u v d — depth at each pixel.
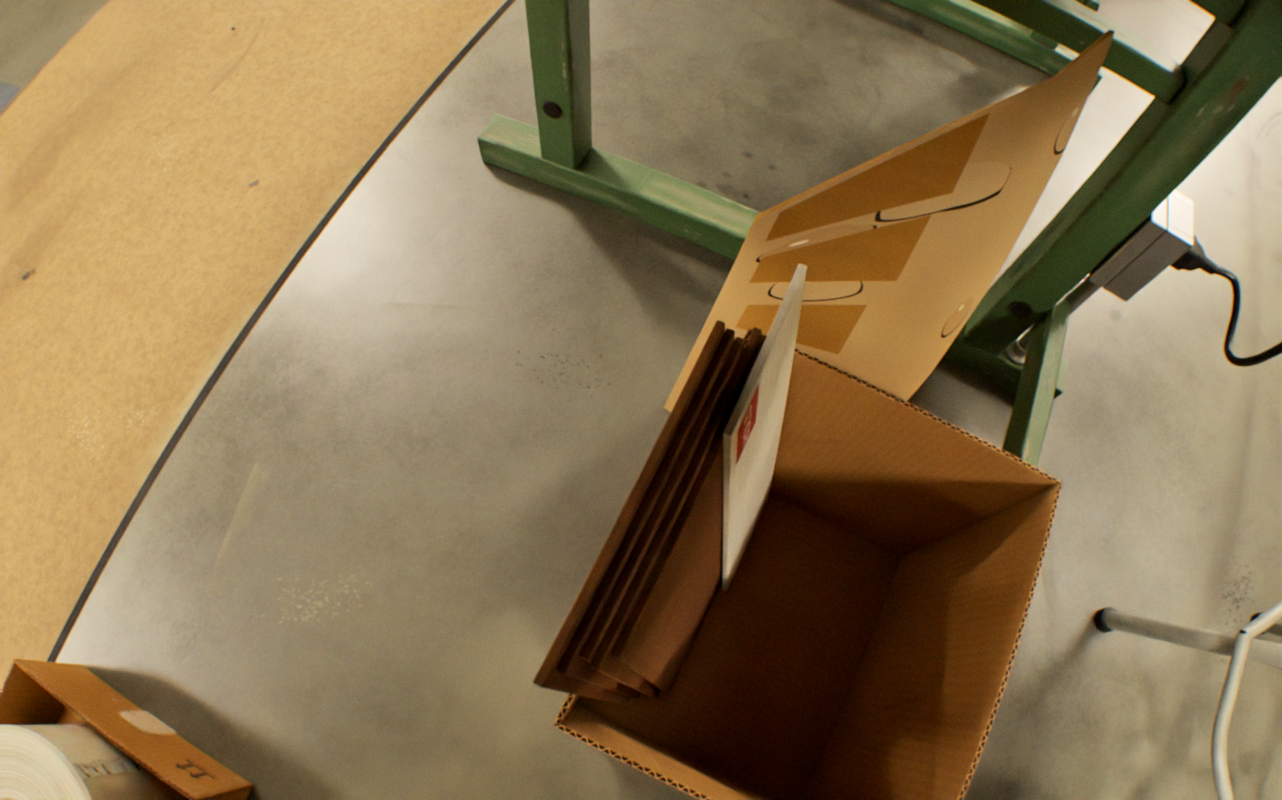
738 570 0.728
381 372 0.814
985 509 0.538
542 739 0.681
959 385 0.795
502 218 0.881
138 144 0.952
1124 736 0.652
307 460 0.781
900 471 0.559
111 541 0.749
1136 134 0.443
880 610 0.709
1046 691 0.676
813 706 0.680
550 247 0.864
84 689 0.637
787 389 0.514
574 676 0.330
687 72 0.963
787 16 1.007
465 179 0.904
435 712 0.691
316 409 0.801
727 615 0.713
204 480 0.776
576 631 0.313
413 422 0.793
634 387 0.801
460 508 0.760
